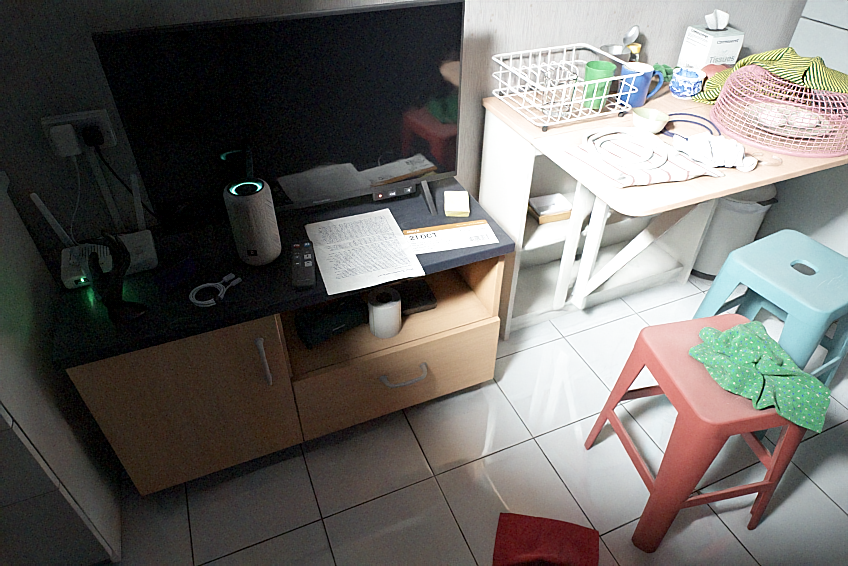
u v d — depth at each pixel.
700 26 1.647
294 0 1.222
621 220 1.740
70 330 1.084
